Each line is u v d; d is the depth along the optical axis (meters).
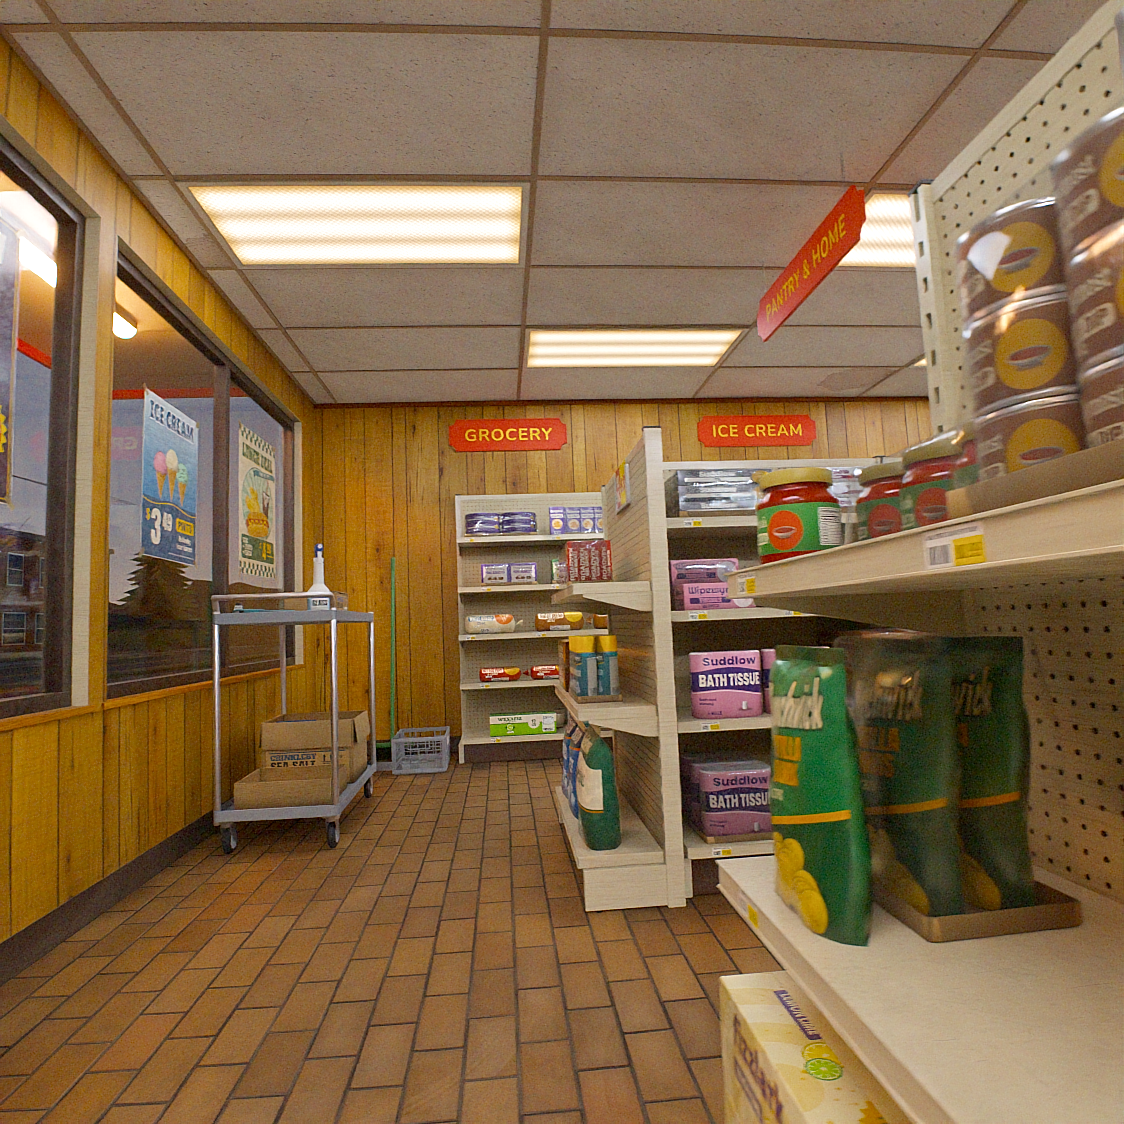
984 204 0.820
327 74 1.897
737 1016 0.725
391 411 4.733
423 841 2.648
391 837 2.713
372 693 3.433
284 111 2.027
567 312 3.472
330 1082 1.227
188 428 2.905
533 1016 1.423
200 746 2.760
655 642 2.010
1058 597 0.731
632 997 1.481
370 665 3.444
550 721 4.189
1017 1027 0.460
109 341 2.185
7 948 1.623
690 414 4.901
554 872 2.262
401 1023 1.413
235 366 3.394
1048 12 1.761
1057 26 1.806
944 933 0.587
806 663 0.694
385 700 4.554
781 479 0.764
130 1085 1.226
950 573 0.432
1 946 1.603
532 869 2.298
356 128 2.115
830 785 0.617
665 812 1.967
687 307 3.465
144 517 2.517
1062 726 0.730
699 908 1.929
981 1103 0.390
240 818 2.521
